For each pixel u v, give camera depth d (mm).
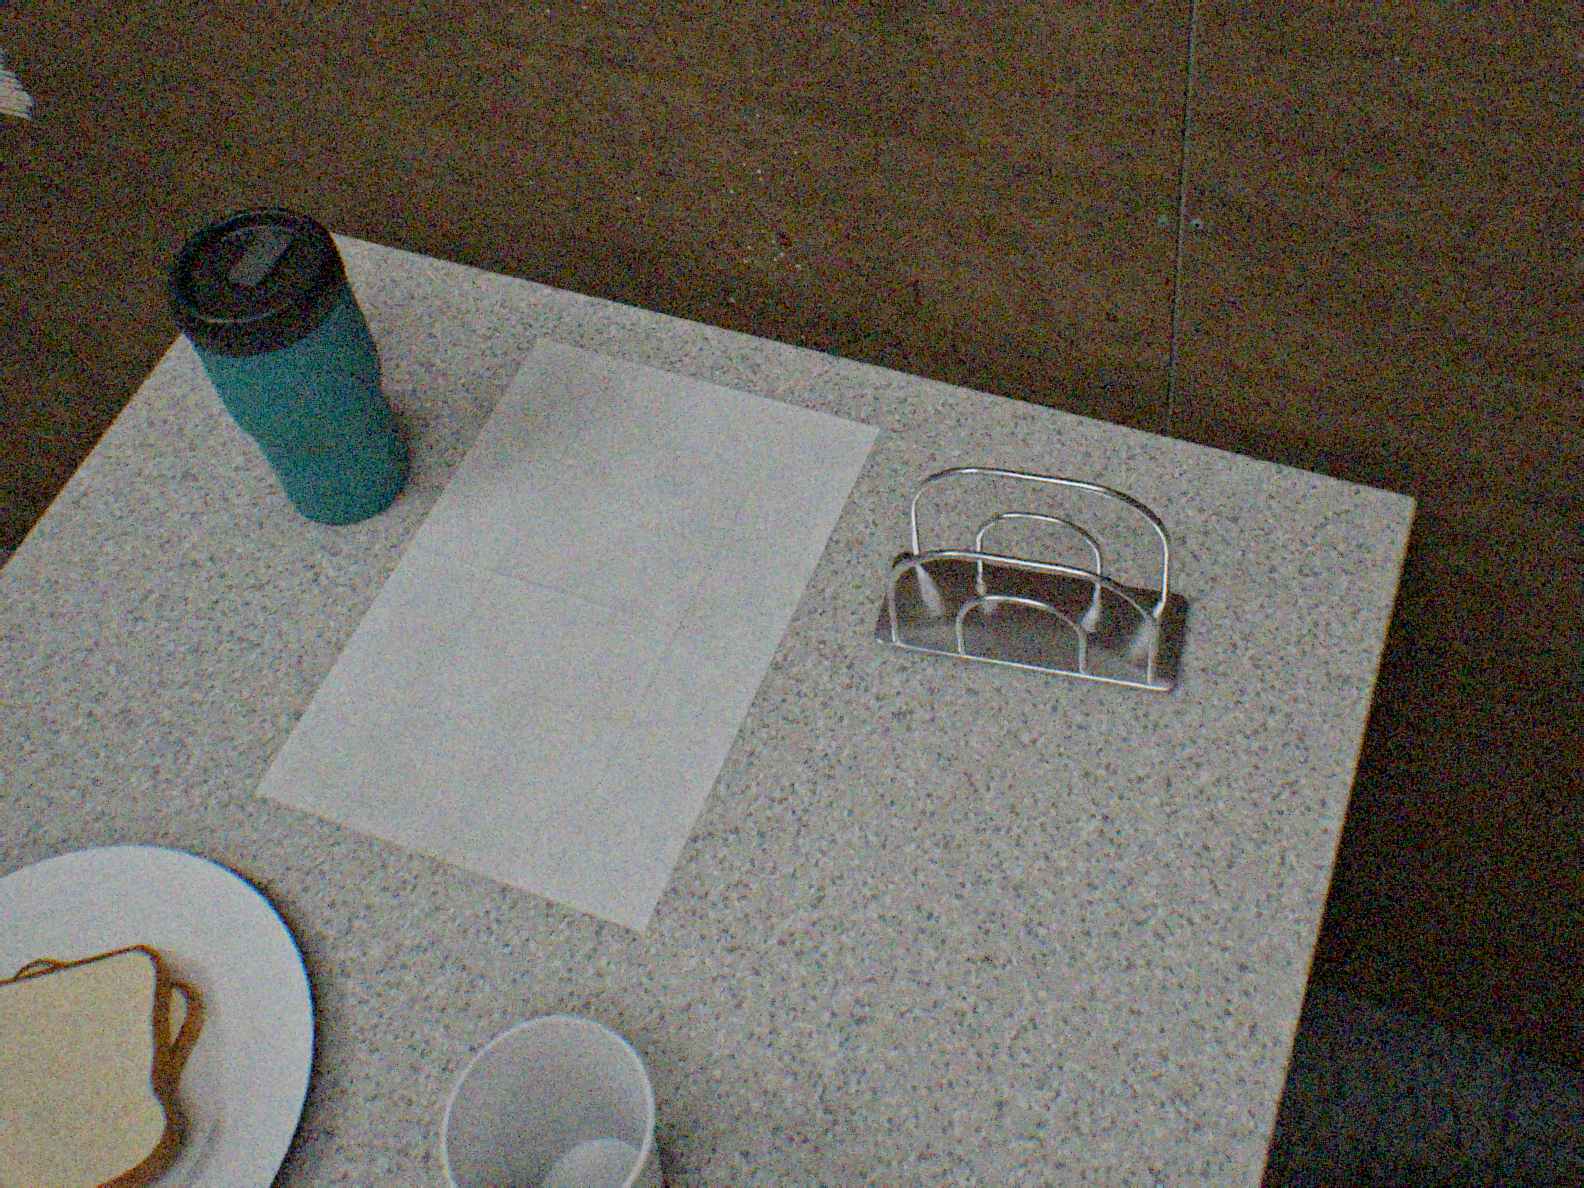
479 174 1139
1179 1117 805
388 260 1161
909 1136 808
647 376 1087
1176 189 932
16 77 1252
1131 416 1079
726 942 869
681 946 869
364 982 870
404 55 1081
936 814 902
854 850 893
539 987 862
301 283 915
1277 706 925
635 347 1102
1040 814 898
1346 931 1453
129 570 1027
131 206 1321
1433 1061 1525
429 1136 823
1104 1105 811
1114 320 1022
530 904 888
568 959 869
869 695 945
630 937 874
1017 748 921
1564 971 1373
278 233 944
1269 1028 826
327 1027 857
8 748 962
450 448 1064
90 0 1155
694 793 918
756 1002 850
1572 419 949
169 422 1092
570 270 1179
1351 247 917
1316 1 817
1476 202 867
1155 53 872
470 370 1100
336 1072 844
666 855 898
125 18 1155
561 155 1096
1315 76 848
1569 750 1164
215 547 1033
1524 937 1357
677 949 869
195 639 996
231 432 1083
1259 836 883
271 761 946
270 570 1020
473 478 1049
